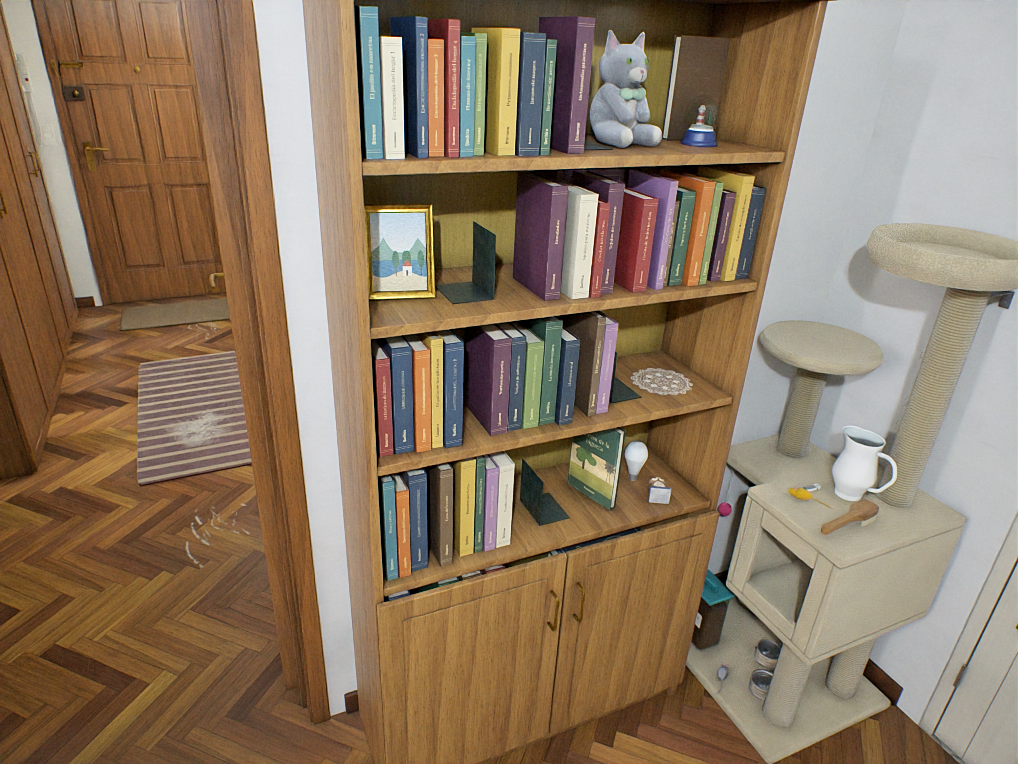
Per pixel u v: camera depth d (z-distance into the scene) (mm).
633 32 1419
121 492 2836
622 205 1360
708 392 1613
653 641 1847
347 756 1838
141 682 2018
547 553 1988
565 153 1204
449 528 1440
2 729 1864
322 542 1678
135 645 2138
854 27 1678
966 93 1614
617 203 1283
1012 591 1697
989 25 1547
